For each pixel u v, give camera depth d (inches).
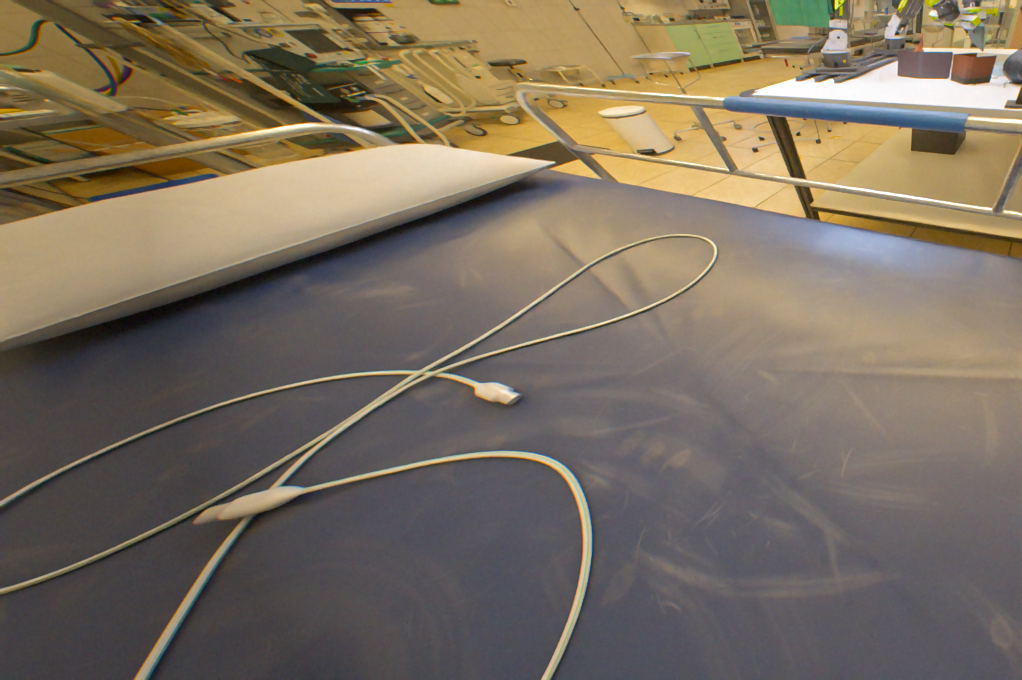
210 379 11.22
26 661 6.37
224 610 6.84
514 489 8.50
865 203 54.45
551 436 9.54
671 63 83.35
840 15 39.05
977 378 10.79
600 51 181.20
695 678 6.05
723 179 79.38
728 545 7.53
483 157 21.51
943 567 7.18
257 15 101.39
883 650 6.26
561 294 14.35
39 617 6.85
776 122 40.63
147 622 6.74
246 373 11.38
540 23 156.56
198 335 12.78
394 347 12.15
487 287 14.74
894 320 12.84
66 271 12.09
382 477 8.74
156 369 11.57
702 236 17.67
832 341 12.10
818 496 8.24
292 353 12.01
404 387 10.66
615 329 12.73
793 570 7.16
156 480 8.82
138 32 56.99
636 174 82.39
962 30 238.88
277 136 23.09
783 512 8.02
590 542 7.58
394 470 8.77
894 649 6.27
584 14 169.54
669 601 6.85
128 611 6.87
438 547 7.58
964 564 7.22
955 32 225.15
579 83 176.54
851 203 54.54
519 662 6.25
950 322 12.69
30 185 73.46
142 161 19.81
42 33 80.76
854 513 7.95
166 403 10.56
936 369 11.08
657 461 8.99
